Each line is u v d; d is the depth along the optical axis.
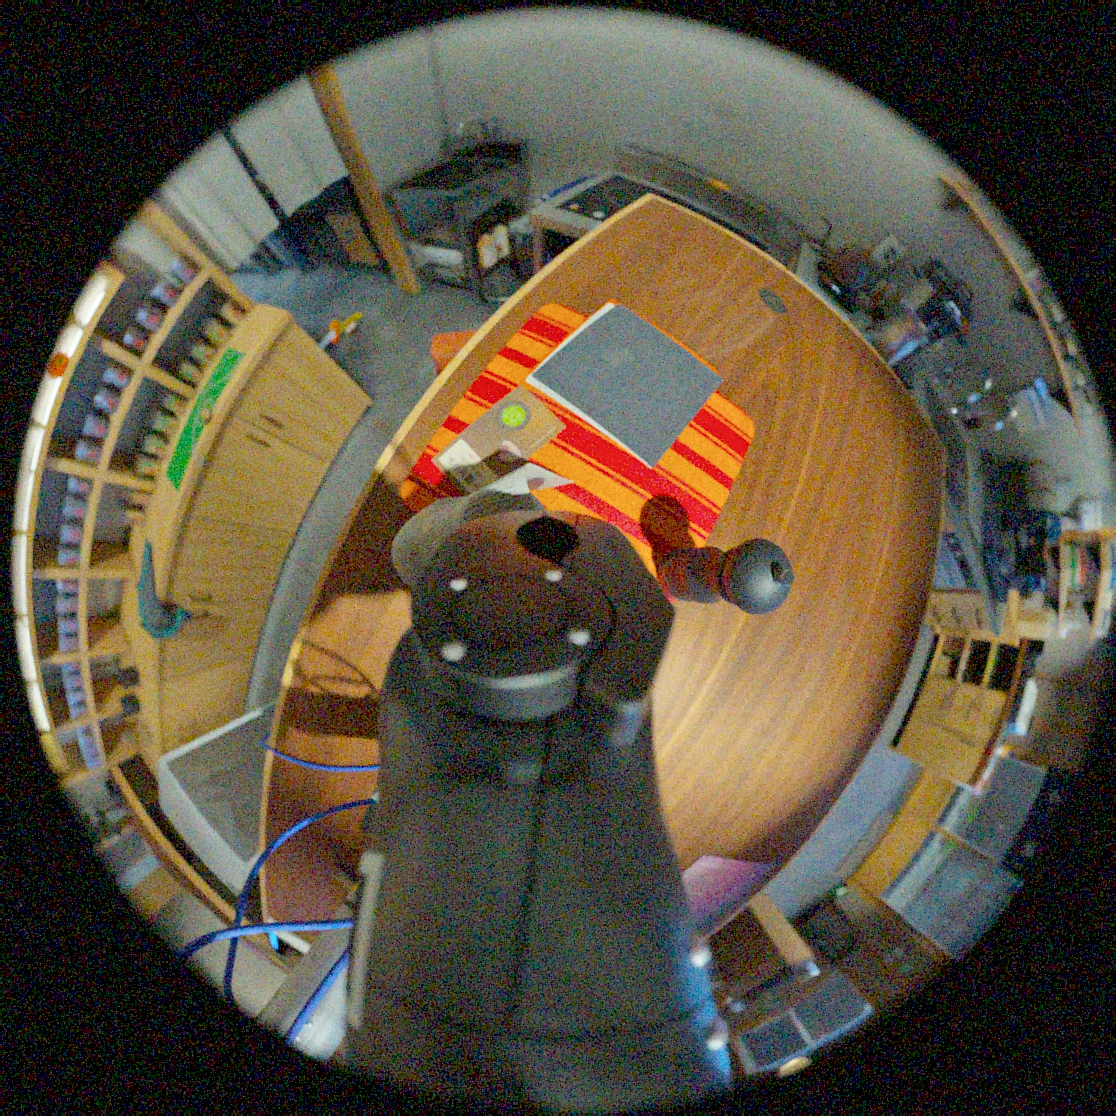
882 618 0.355
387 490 0.308
